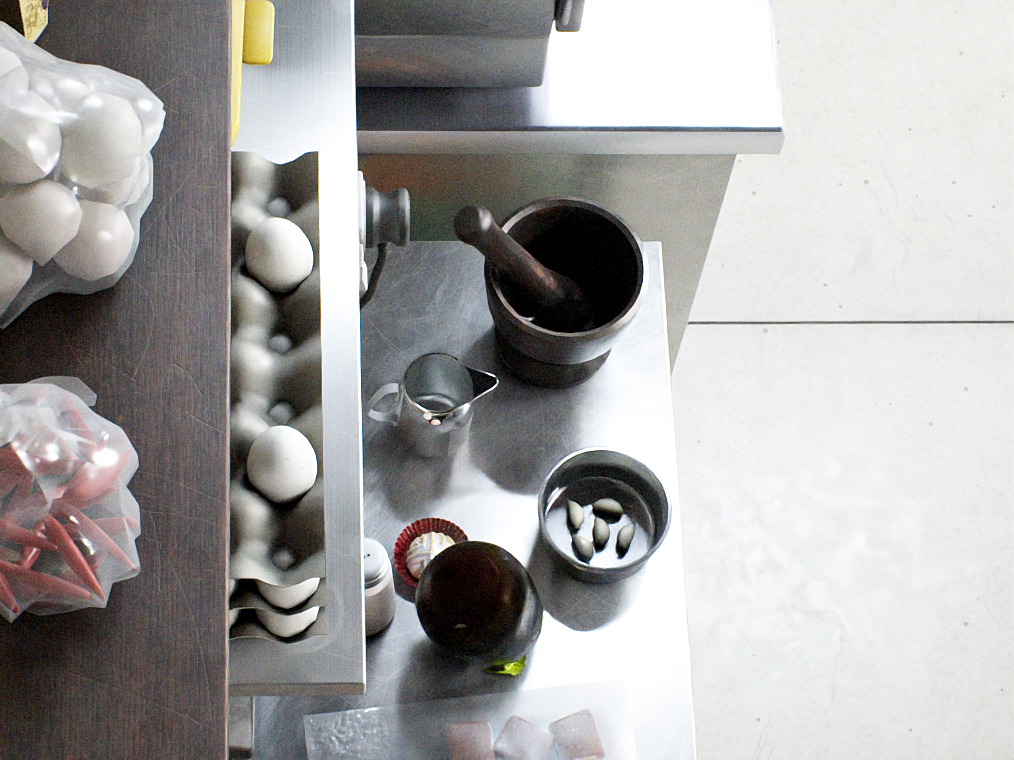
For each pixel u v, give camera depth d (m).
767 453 3.214
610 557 2.280
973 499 3.208
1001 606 3.154
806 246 3.336
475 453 2.313
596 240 2.304
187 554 1.425
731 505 3.183
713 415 3.230
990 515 3.201
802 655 3.111
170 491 1.439
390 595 2.198
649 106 2.412
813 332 3.286
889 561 3.167
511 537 2.283
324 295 1.863
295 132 1.915
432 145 2.407
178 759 1.378
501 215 2.546
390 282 2.376
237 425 1.668
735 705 3.079
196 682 1.396
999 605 3.154
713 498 3.185
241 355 1.686
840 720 3.081
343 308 1.860
